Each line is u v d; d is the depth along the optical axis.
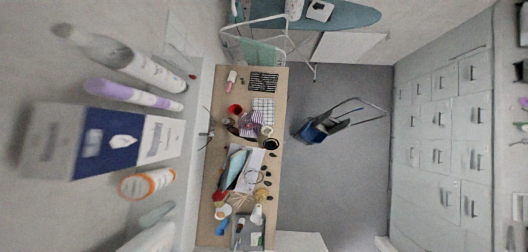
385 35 1.222
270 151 0.864
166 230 0.383
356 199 1.729
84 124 0.204
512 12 0.915
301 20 0.931
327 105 1.801
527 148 0.864
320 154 1.766
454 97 1.130
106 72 0.338
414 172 1.391
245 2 1.040
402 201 1.488
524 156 0.861
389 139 1.766
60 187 0.280
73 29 0.195
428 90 1.329
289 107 1.806
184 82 0.411
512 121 0.875
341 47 1.417
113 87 0.245
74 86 0.287
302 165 1.761
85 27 0.295
